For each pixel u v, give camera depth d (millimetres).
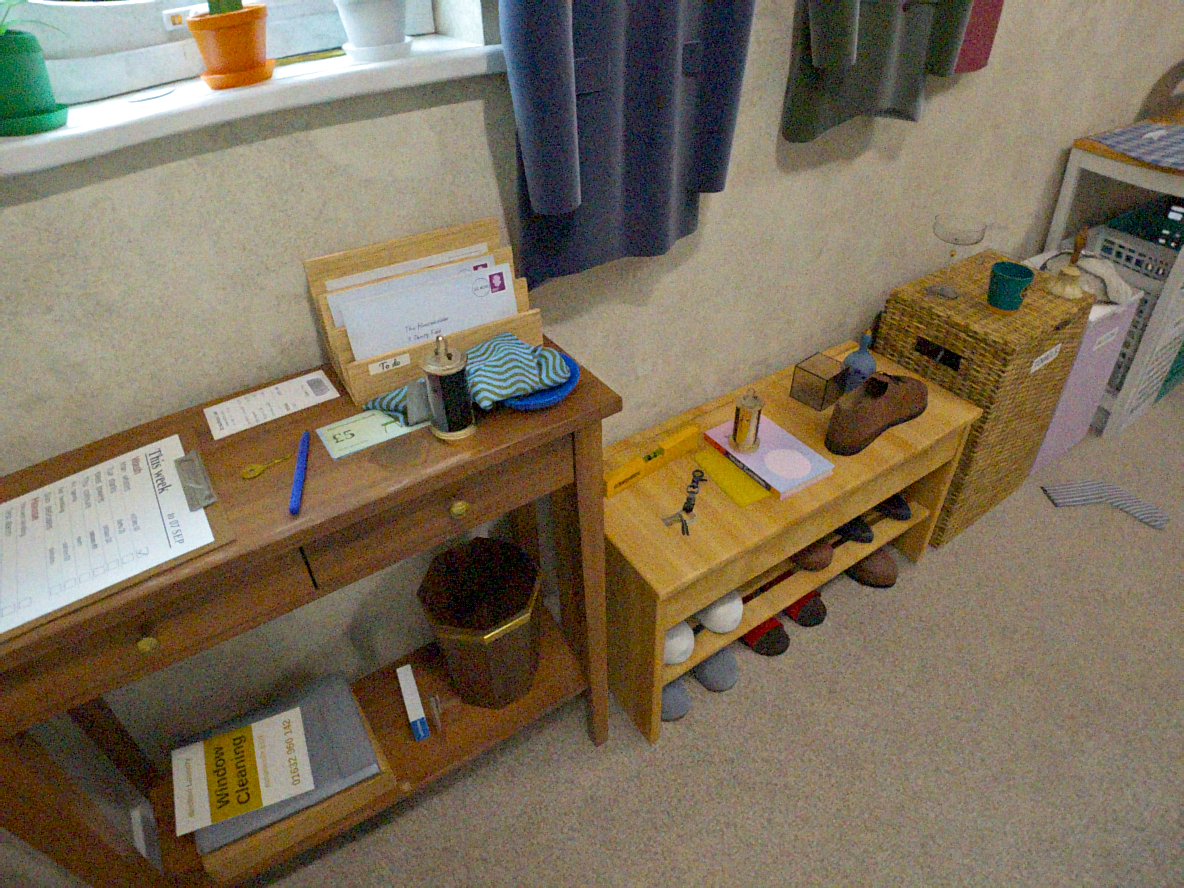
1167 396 2186
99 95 779
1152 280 1776
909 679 1425
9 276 698
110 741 972
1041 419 1686
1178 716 1312
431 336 886
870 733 1336
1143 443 1996
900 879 1113
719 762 1303
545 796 1262
